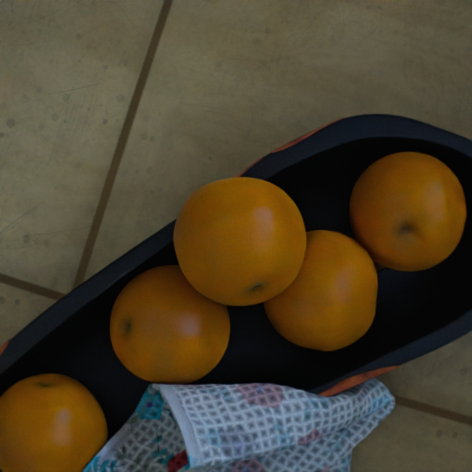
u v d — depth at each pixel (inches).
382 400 20.33
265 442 18.11
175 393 18.56
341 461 20.94
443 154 20.18
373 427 20.69
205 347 18.71
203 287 17.49
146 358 18.62
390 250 19.14
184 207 17.78
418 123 19.46
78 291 19.23
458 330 19.17
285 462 20.47
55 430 18.38
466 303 19.98
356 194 19.58
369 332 20.82
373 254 19.61
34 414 18.42
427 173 18.89
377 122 19.46
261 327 21.21
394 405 20.70
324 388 19.09
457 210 18.99
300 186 20.99
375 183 19.12
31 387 19.04
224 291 17.31
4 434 18.46
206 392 18.72
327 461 20.59
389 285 21.24
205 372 19.28
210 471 20.35
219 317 18.99
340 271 18.56
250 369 21.00
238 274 17.00
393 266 19.60
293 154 19.41
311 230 21.35
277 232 17.06
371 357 19.64
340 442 20.59
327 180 21.13
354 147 20.30
